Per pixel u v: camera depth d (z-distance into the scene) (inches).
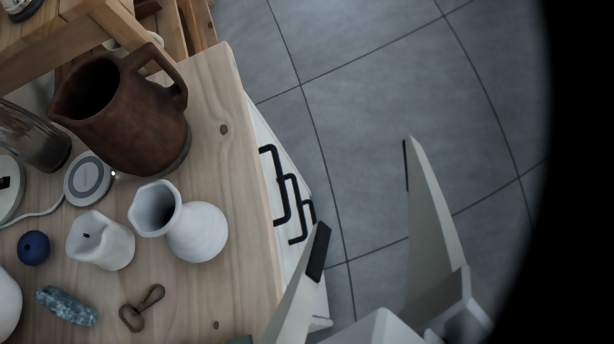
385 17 46.25
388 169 38.75
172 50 43.60
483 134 31.03
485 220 27.25
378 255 35.24
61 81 22.80
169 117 22.07
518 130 27.30
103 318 22.15
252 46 59.56
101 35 33.88
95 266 24.33
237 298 18.11
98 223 22.44
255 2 62.70
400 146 38.74
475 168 30.52
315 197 43.72
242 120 22.77
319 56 51.36
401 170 37.52
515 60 29.78
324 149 45.59
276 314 5.11
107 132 20.71
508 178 26.64
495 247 24.94
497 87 31.13
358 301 34.30
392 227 35.52
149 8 47.40
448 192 32.14
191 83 26.33
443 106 36.27
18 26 33.53
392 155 39.06
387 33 45.27
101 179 26.77
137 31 33.37
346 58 48.38
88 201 26.59
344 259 37.83
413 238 3.22
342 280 36.80
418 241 3.09
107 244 21.51
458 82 35.63
